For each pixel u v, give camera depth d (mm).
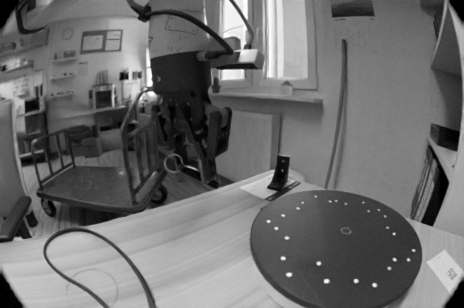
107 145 3131
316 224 193
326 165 1242
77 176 1364
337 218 200
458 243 120
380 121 913
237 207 298
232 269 179
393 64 769
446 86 507
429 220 347
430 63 551
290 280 125
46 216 1133
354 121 1043
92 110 2922
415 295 93
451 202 180
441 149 379
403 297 99
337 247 154
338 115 1037
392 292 87
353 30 892
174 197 1770
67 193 1074
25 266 100
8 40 1315
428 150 582
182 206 295
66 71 2607
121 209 1029
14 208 267
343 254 144
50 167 1177
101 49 2962
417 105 712
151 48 197
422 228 189
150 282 152
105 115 3404
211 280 164
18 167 385
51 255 140
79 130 2879
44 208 1114
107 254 175
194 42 195
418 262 103
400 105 796
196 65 207
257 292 150
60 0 148
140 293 136
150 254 190
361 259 133
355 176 1088
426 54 582
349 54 965
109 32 2945
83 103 3032
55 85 2518
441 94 545
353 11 843
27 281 83
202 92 224
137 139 1155
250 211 288
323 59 1108
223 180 2150
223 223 258
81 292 112
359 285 106
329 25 1002
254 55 278
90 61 2894
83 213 1327
